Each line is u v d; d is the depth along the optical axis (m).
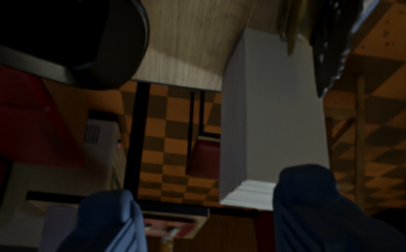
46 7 0.300
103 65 0.289
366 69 1.659
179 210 1.197
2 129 1.384
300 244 0.084
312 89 0.327
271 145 0.292
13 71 0.989
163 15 0.328
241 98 0.315
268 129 0.298
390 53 1.541
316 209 0.087
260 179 0.278
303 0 0.234
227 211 4.579
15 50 0.283
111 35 0.255
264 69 0.321
